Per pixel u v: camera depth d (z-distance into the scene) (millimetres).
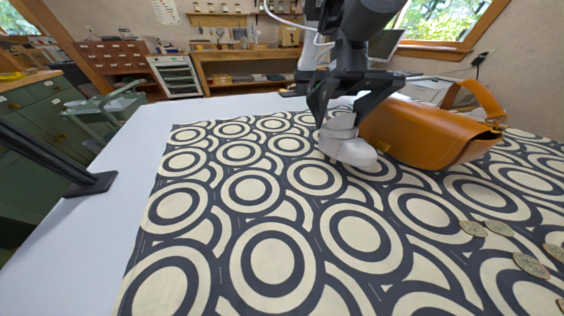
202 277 191
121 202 278
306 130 478
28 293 181
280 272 195
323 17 276
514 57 1042
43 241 226
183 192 294
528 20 964
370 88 267
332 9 259
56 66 2638
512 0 993
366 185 304
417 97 1224
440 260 204
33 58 3445
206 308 169
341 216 253
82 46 2128
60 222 249
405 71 1521
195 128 492
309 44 529
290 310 168
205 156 379
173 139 441
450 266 198
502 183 306
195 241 224
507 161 358
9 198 763
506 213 256
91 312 168
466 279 188
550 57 933
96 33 2340
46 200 900
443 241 222
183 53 2475
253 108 622
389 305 170
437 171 334
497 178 317
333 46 262
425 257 207
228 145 416
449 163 279
